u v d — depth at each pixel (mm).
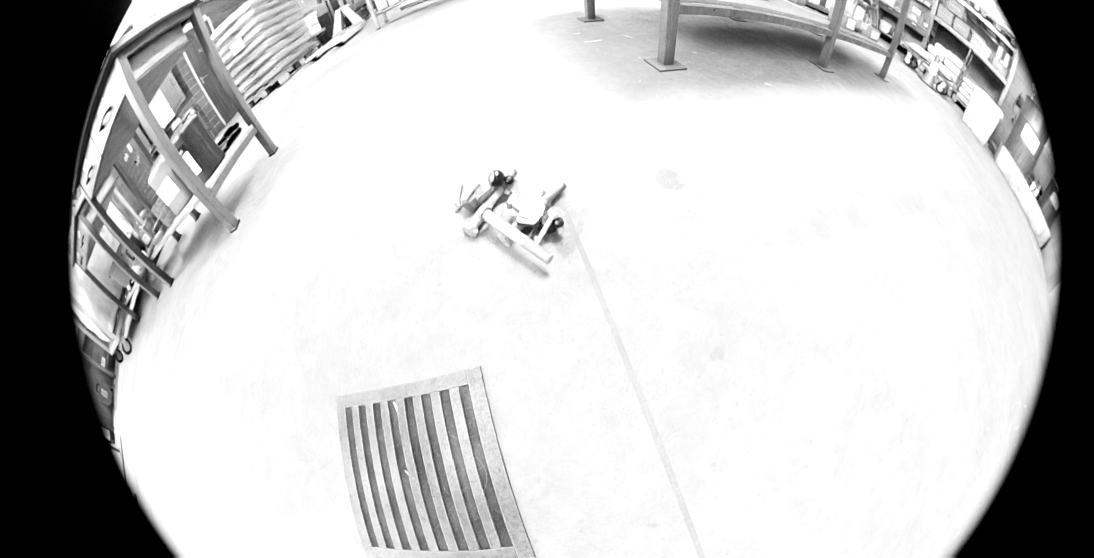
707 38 937
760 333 330
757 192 461
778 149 525
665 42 688
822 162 499
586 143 564
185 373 306
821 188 457
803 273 367
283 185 666
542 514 242
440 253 448
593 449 282
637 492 249
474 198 469
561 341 357
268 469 234
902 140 563
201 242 624
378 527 217
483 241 453
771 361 308
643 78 715
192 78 1337
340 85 1133
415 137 656
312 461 261
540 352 352
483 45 1020
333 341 374
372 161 628
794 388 282
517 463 278
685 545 201
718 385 304
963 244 309
